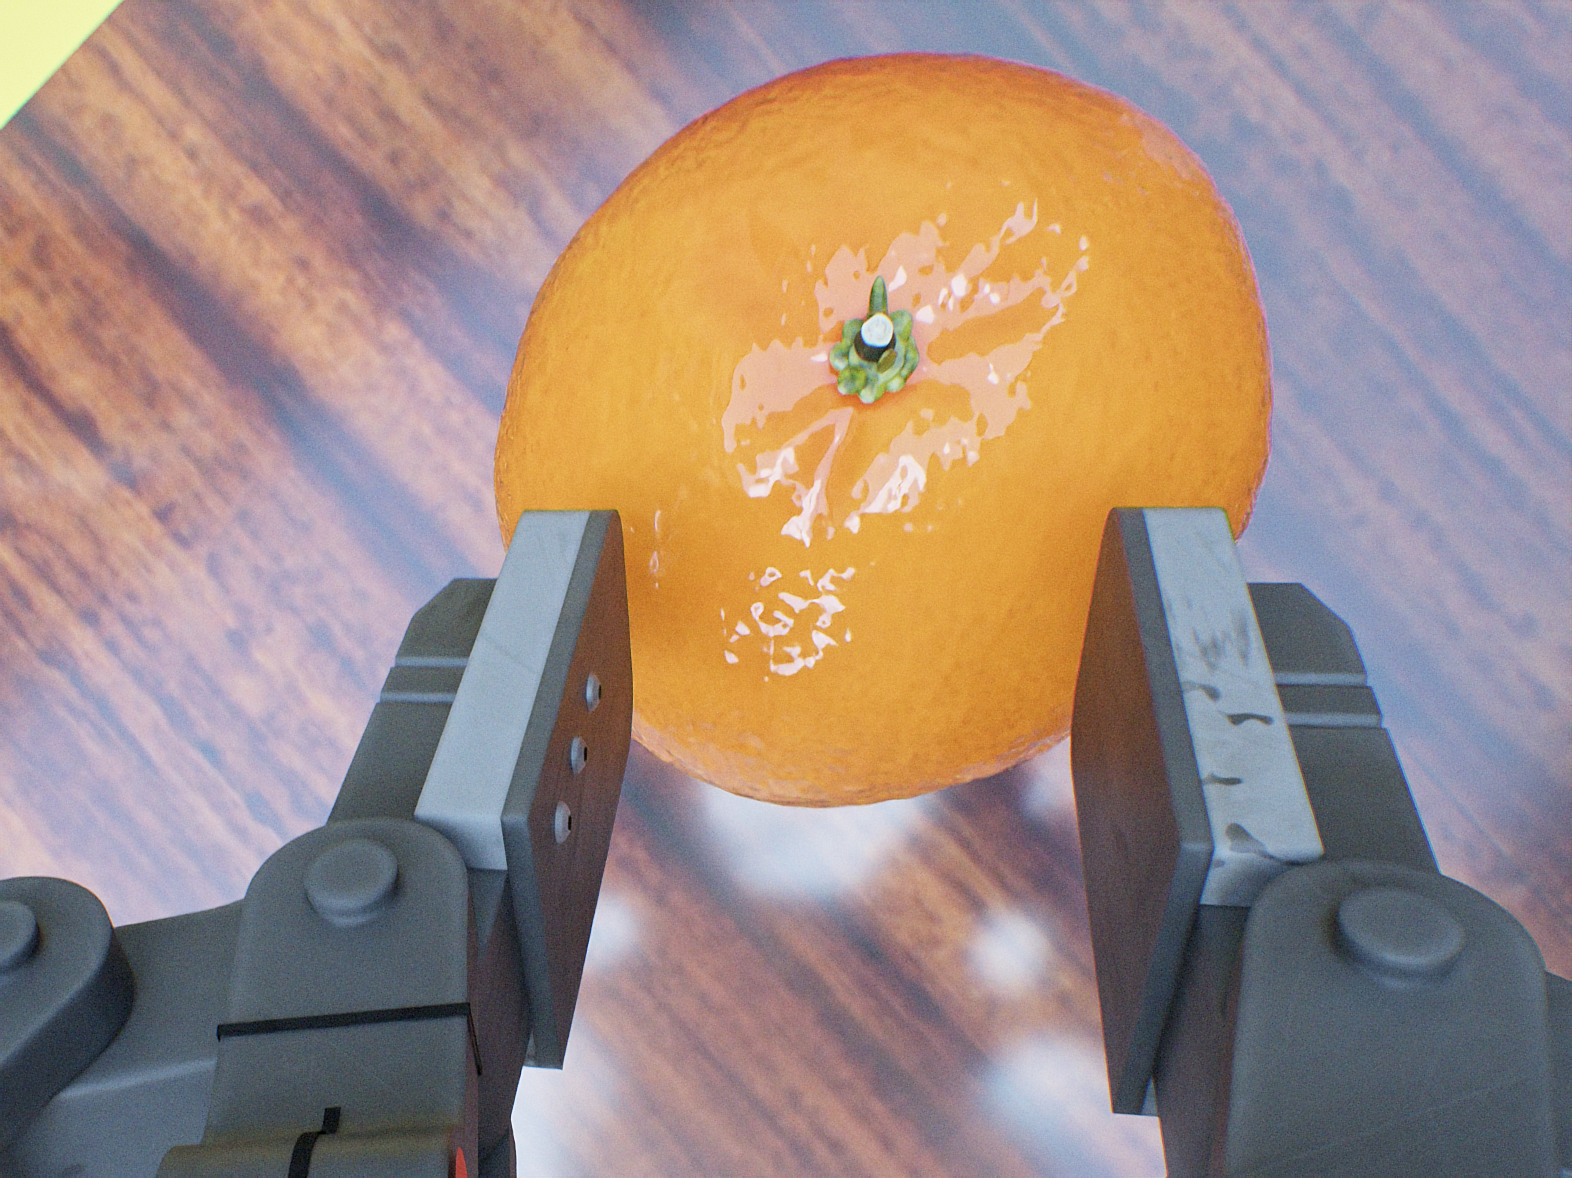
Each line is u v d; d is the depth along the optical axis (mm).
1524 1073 63
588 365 125
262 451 175
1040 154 114
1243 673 86
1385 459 152
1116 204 114
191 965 84
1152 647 89
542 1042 97
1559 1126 66
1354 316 151
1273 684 85
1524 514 150
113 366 177
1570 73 146
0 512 182
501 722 91
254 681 177
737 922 169
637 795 170
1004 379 112
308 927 78
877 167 115
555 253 166
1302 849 75
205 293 174
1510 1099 62
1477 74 147
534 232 166
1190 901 79
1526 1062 63
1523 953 68
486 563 171
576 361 126
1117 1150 163
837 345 114
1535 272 148
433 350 170
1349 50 149
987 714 127
